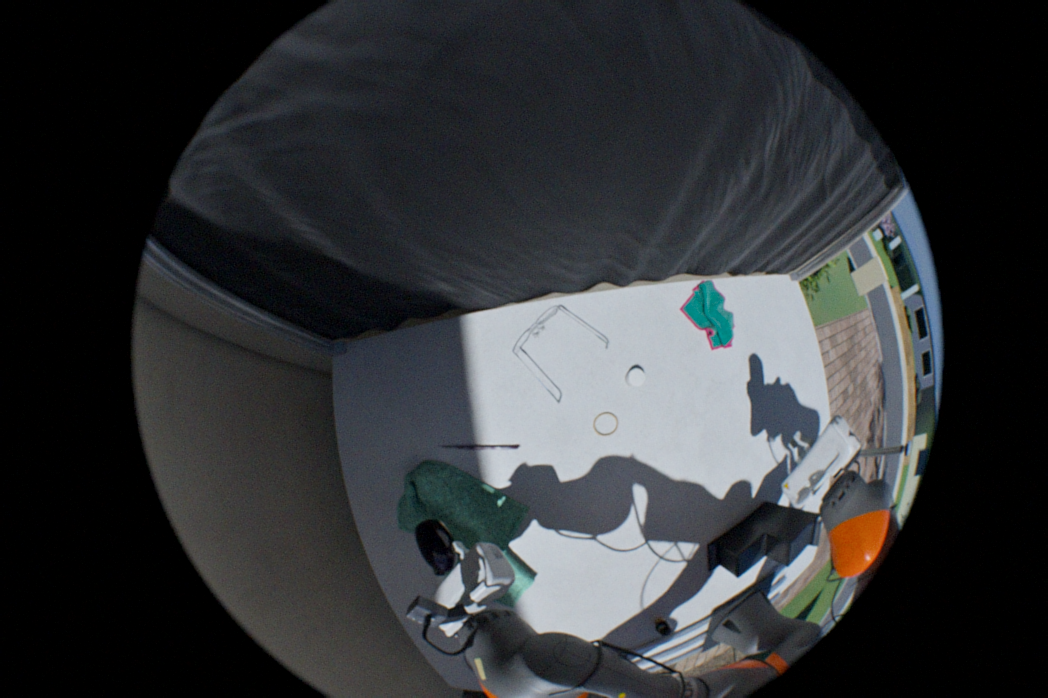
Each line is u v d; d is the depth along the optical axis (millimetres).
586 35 80
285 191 138
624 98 146
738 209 320
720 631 261
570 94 145
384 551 417
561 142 203
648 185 278
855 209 175
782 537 256
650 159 234
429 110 136
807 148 125
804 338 542
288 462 594
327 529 651
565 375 524
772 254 461
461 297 500
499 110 158
